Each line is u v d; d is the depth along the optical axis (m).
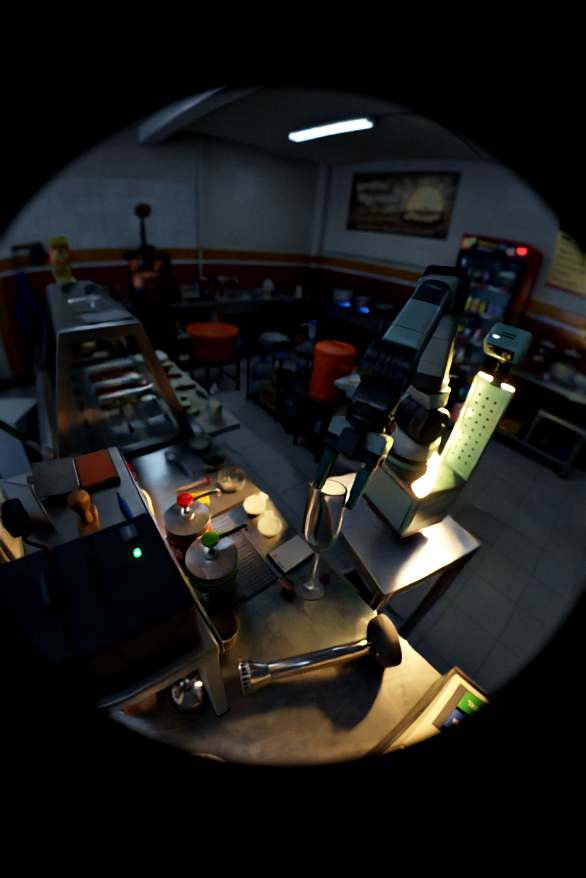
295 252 5.052
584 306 2.610
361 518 1.011
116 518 0.460
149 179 3.247
